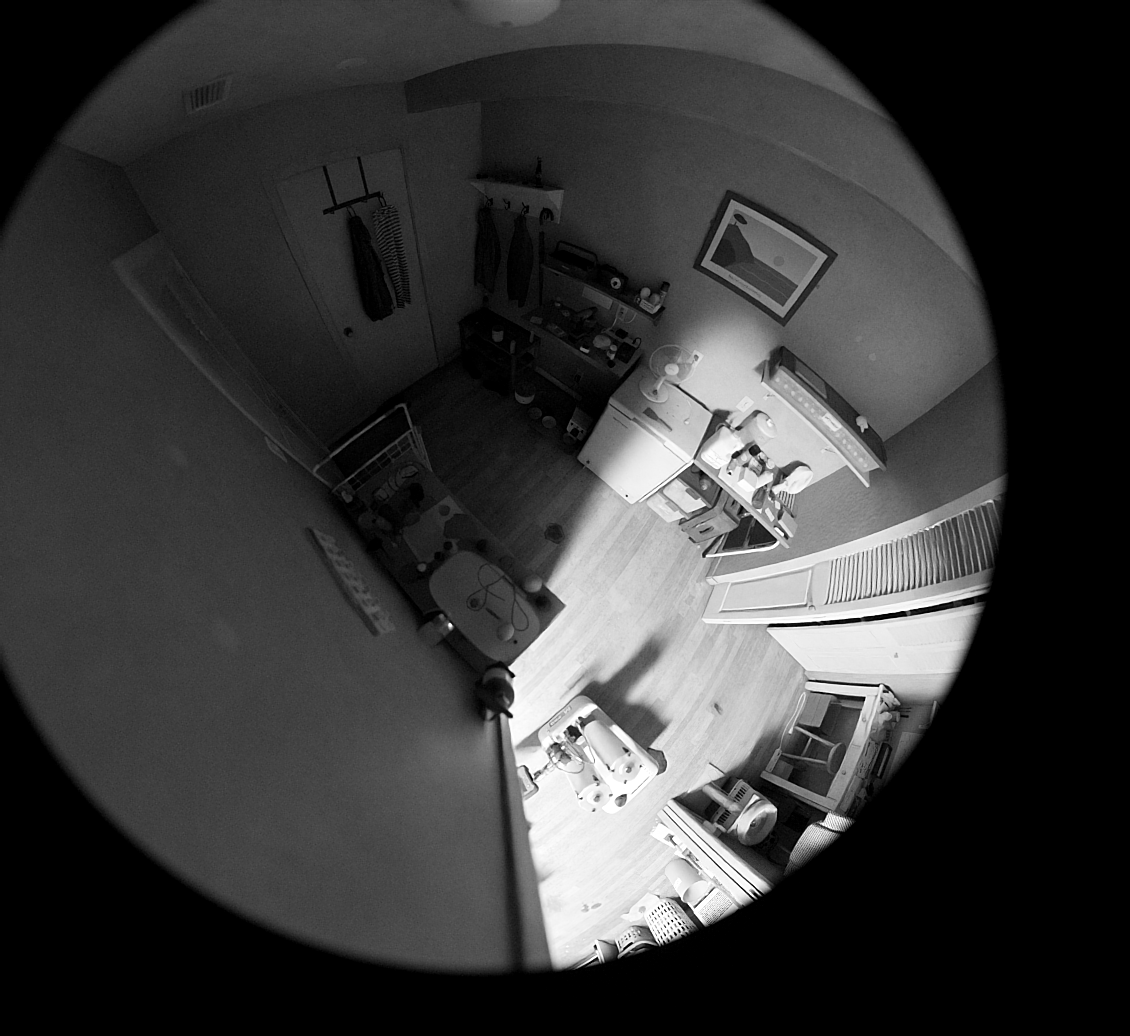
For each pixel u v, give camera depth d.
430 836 0.148
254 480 0.568
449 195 1.593
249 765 0.107
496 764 0.396
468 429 2.474
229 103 0.387
